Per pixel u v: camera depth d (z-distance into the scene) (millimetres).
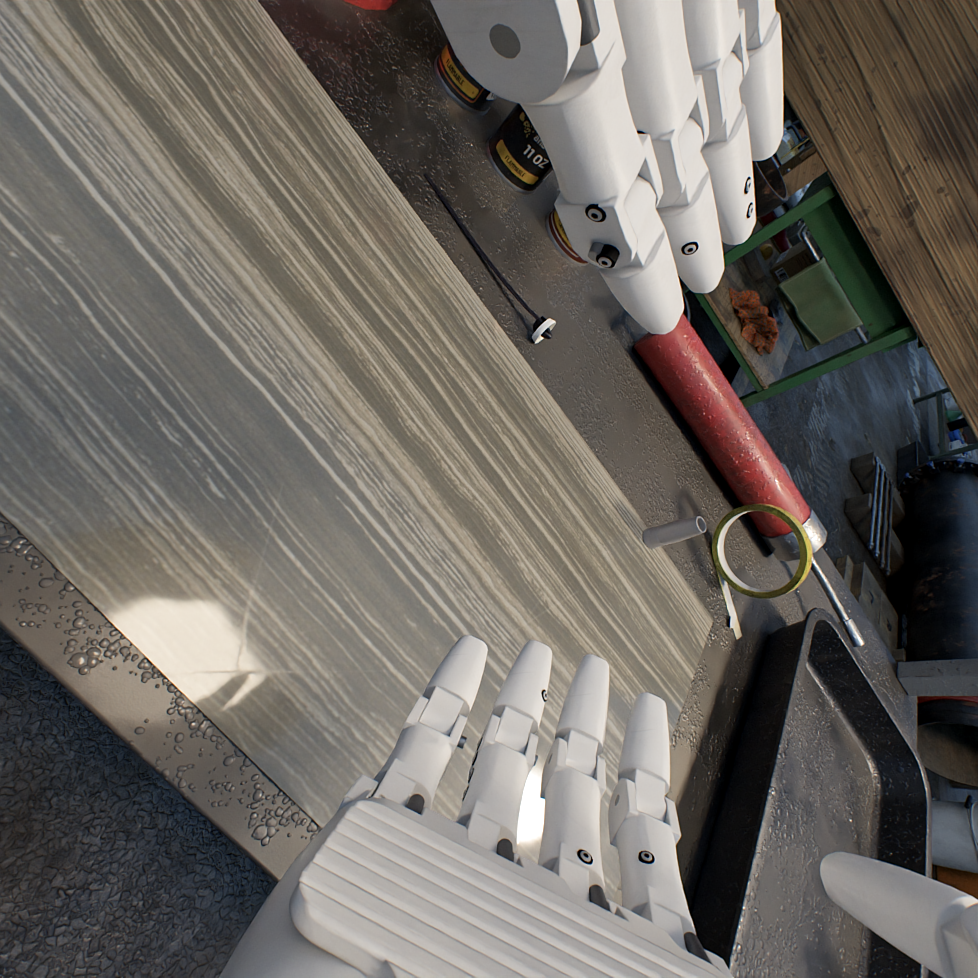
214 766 236
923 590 2836
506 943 61
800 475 2967
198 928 864
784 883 445
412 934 56
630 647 421
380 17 474
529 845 316
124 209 283
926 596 2787
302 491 297
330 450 315
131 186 289
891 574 3284
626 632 423
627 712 398
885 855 542
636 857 120
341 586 295
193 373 280
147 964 814
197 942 858
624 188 82
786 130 3563
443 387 384
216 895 891
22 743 805
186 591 248
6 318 237
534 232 518
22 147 261
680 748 424
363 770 272
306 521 294
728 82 102
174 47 332
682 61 84
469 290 432
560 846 112
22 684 825
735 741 470
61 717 841
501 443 402
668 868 118
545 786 140
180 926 852
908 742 576
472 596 345
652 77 82
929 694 723
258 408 296
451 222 447
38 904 764
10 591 212
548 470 424
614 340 547
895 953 475
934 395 5247
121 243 277
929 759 2451
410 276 397
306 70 396
